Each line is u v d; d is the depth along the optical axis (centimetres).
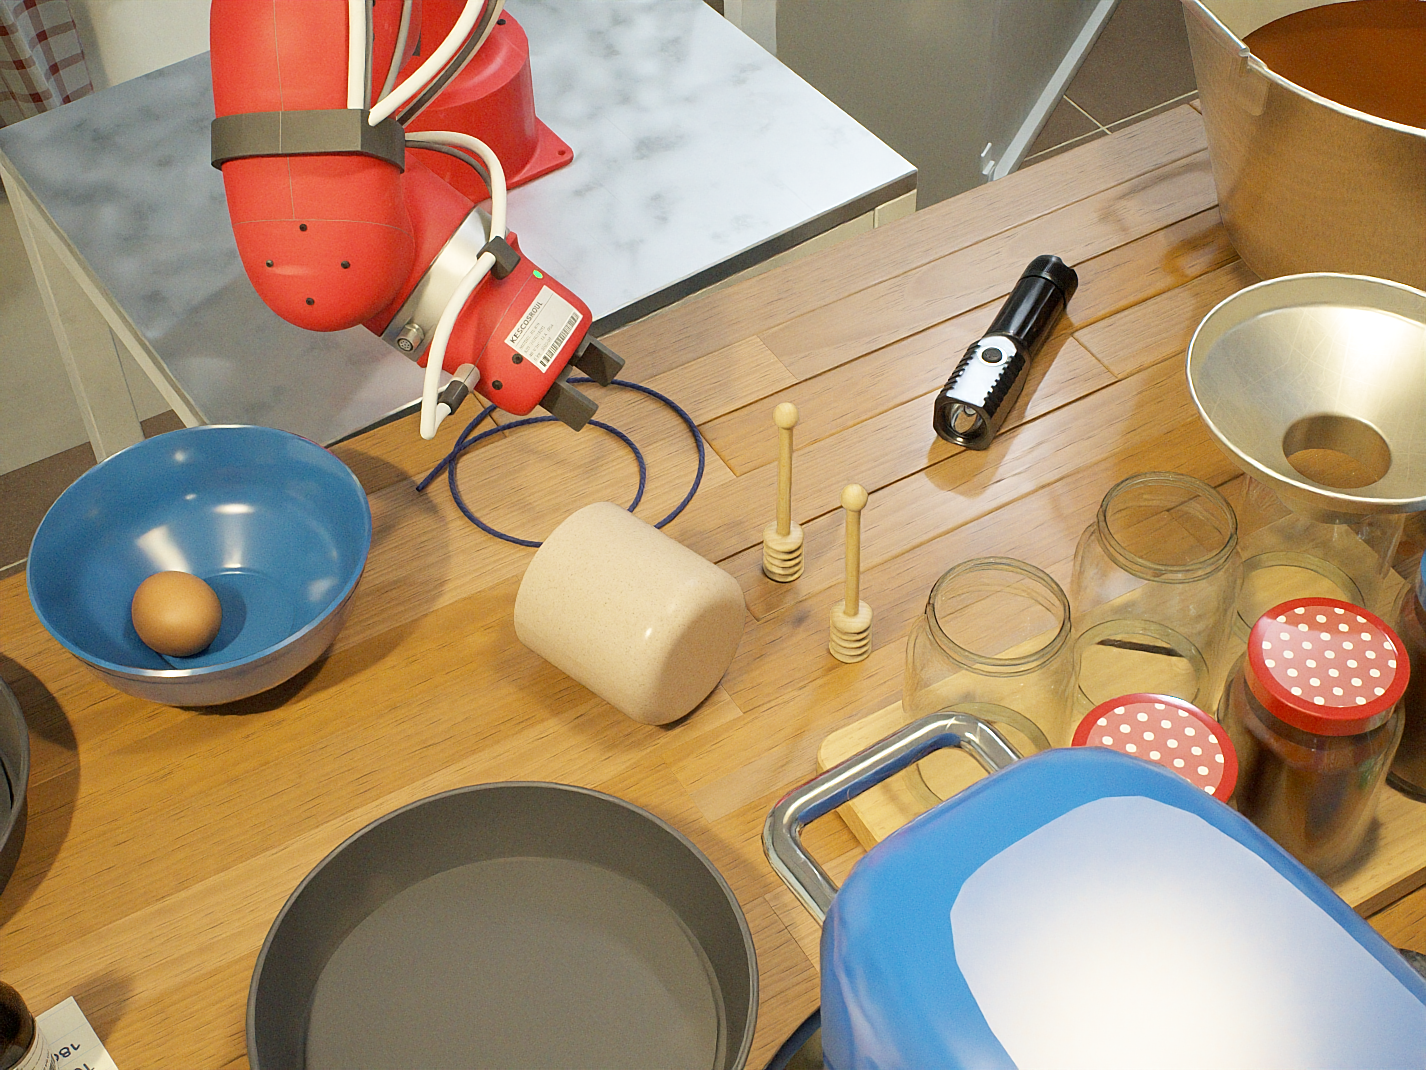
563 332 96.2
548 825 90.6
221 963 88.3
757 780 94.3
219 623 98.2
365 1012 86.1
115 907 90.3
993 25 241.2
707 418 110.6
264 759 95.7
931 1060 47.5
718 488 107.0
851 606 96.8
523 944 88.2
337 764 95.4
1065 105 284.2
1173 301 116.3
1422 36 118.2
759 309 116.6
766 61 139.7
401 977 87.2
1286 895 49.2
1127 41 294.4
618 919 88.9
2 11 193.0
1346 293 92.0
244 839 92.7
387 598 102.3
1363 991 47.4
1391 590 98.6
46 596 95.4
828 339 114.7
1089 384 111.8
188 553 102.5
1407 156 97.3
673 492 106.9
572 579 93.0
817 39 253.3
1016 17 256.6
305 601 100.6
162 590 97.0
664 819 92.9
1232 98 101.7
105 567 100.5
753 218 128.2
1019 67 265.7
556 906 89.5
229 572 102.8
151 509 102.2
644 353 114.2
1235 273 117.8
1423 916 88.6
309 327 90.8
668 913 89.5
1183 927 48.7
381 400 117.6
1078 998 47.5
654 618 91.0
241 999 87.1
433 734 96.5
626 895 89.8
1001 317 111.5
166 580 97.5
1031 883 49.6
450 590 102.6
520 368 95.1
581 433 110.0
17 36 194.8
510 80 126.0
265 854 92.1
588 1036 85.1
